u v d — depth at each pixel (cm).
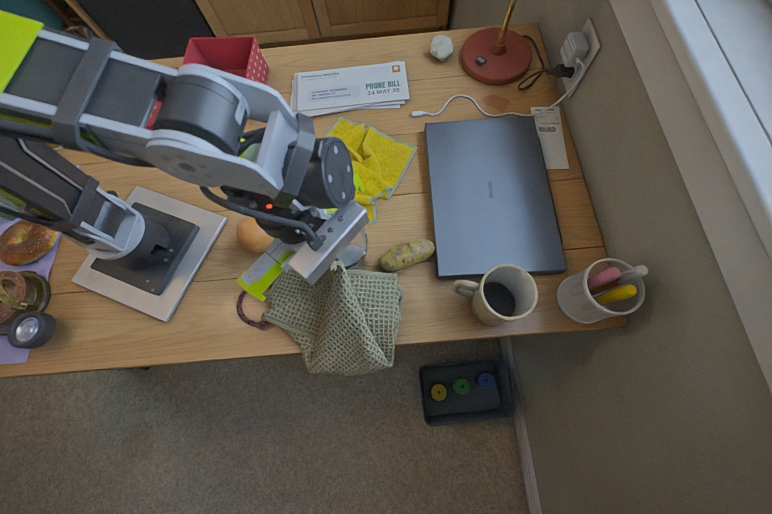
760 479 36.3
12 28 21.9
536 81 72.1
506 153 63.7
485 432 117.4
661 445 50.4
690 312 43.3
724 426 39.9
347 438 118.7
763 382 35.1
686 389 44.9
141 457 119.7
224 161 23.2
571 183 63.9
